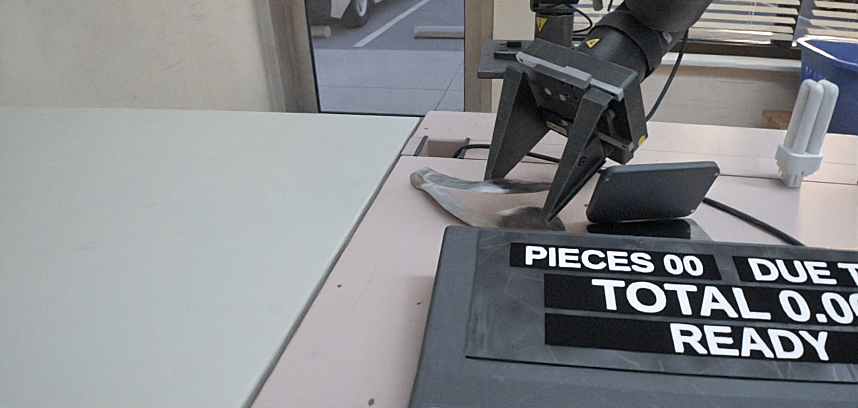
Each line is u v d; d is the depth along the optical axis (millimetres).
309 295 353
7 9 1082
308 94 2493
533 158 540
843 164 512
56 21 1217
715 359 247
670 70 1960
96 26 1345
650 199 396
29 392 275
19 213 465
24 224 446
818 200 445
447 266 311
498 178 424
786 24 1841
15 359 297
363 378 285
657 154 542
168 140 618
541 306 281
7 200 490
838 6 1686
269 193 486
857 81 1443
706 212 433
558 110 407
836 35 1730
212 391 278
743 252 302
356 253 394
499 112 412
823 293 272
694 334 258
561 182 370
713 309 270
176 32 1677
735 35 1808
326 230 425
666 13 344
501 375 251
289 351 305
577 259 306
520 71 392
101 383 282
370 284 360
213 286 362
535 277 297
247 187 499
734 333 257
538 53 395
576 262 304
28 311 338
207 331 321
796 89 1888
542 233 329
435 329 275
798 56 1885
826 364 238
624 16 381
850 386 229
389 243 405
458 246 324
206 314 335
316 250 399
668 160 528
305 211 454
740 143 565
